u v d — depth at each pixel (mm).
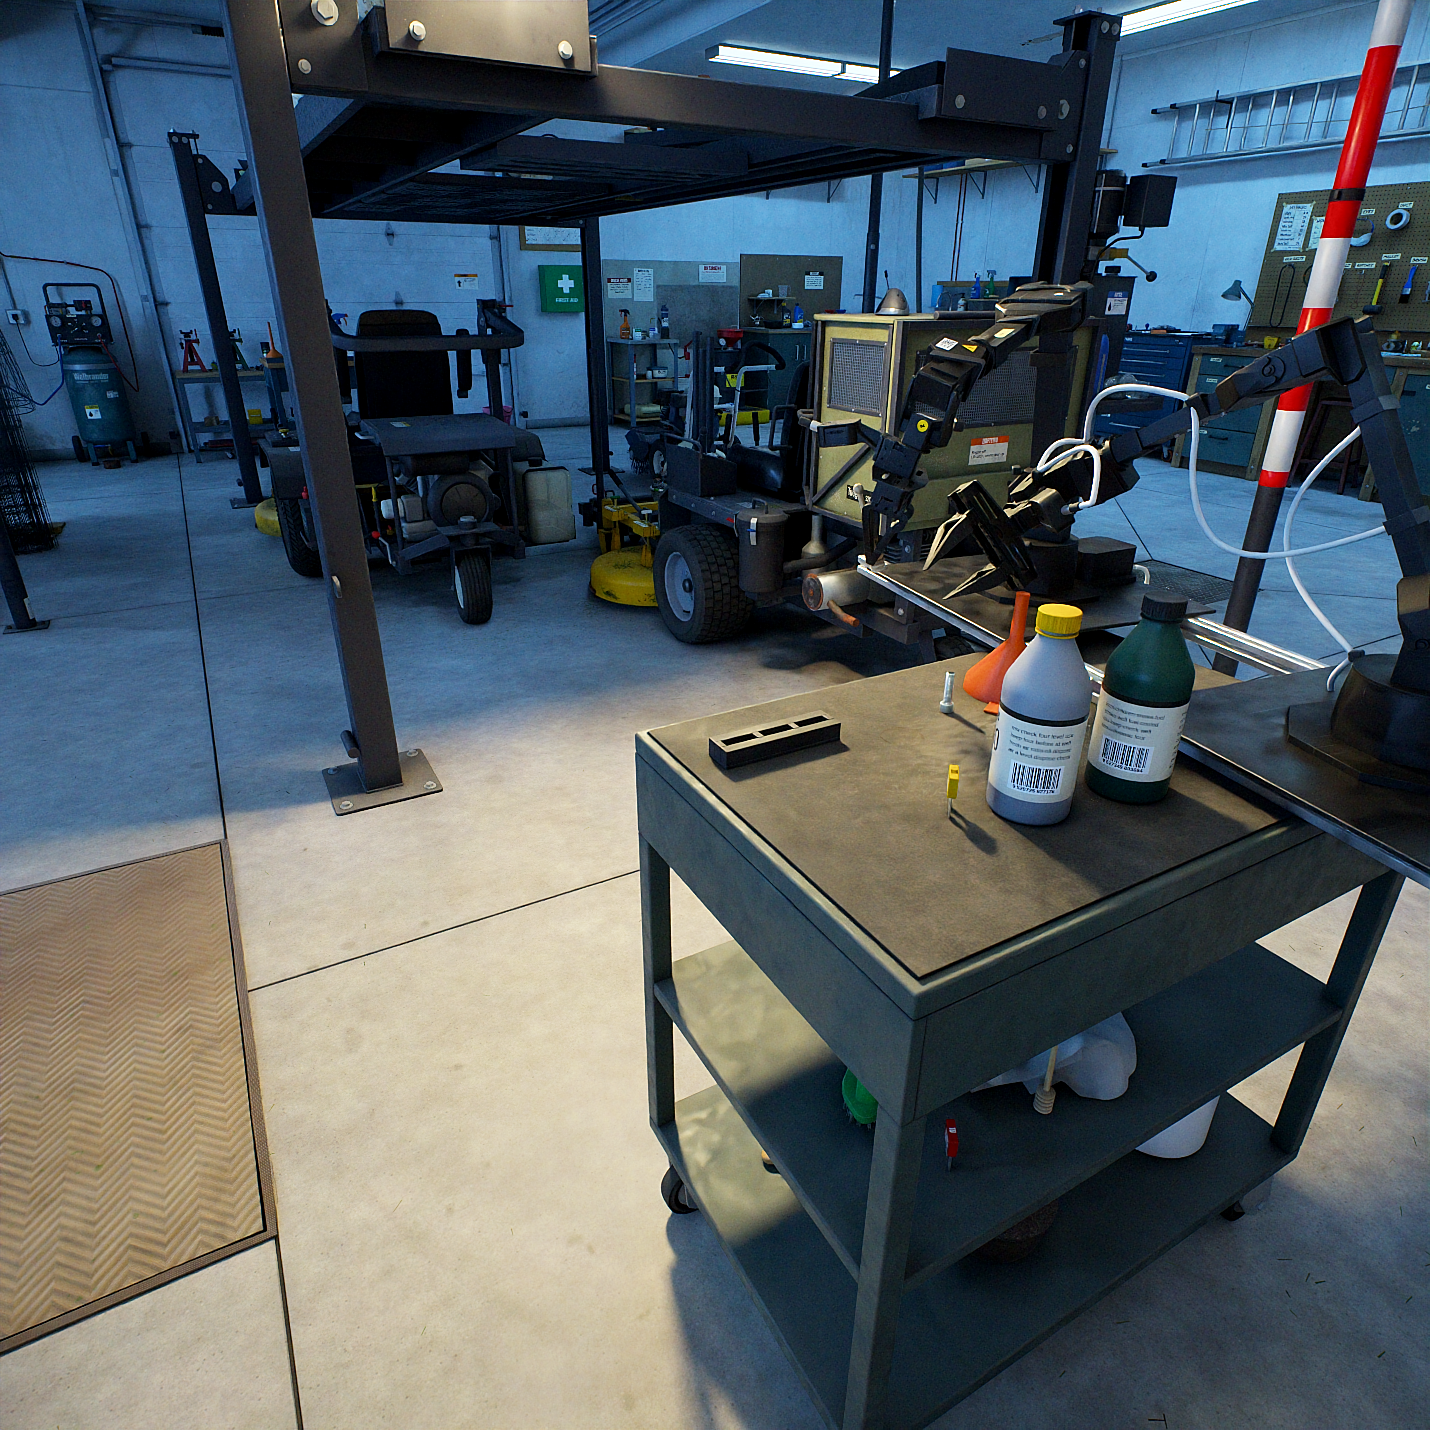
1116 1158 967
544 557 4684
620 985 1812
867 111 2482
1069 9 6305
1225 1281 1277
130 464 7047
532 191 4114
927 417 1038
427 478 3799
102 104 6494
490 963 1868
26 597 3627
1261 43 6594
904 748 1017
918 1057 697
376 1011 1743
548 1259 1300
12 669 3281
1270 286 6823
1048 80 2635
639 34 6451
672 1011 1145
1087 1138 973
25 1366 1168
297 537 4058
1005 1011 736
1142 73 7396
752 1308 1239
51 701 3031
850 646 3540
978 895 770
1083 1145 965
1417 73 5732
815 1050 1084
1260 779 885
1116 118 7666
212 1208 1359
